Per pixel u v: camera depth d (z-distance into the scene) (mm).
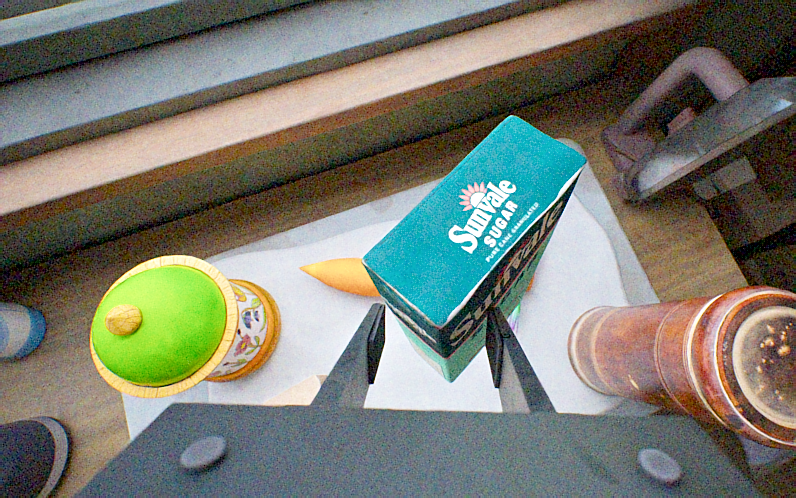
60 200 319
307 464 59
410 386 415
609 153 521
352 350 126
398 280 126
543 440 66
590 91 553
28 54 299
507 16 376
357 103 349
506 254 129
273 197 491
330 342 422
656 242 503
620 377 332
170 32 325
